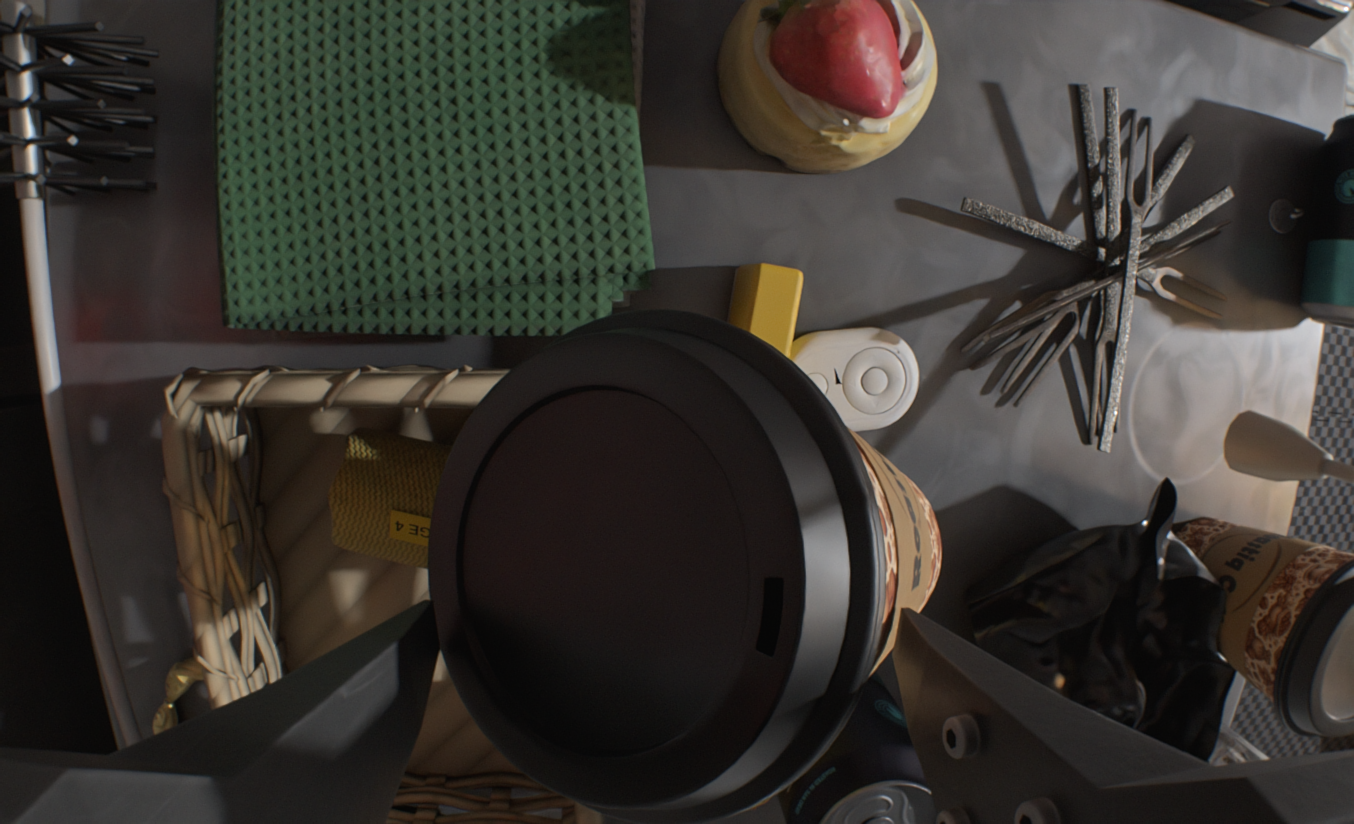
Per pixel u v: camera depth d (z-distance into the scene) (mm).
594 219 247
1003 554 325
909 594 137
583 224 247
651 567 106
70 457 236
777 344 254
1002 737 86
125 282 258
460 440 125
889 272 295
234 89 221
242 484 258
